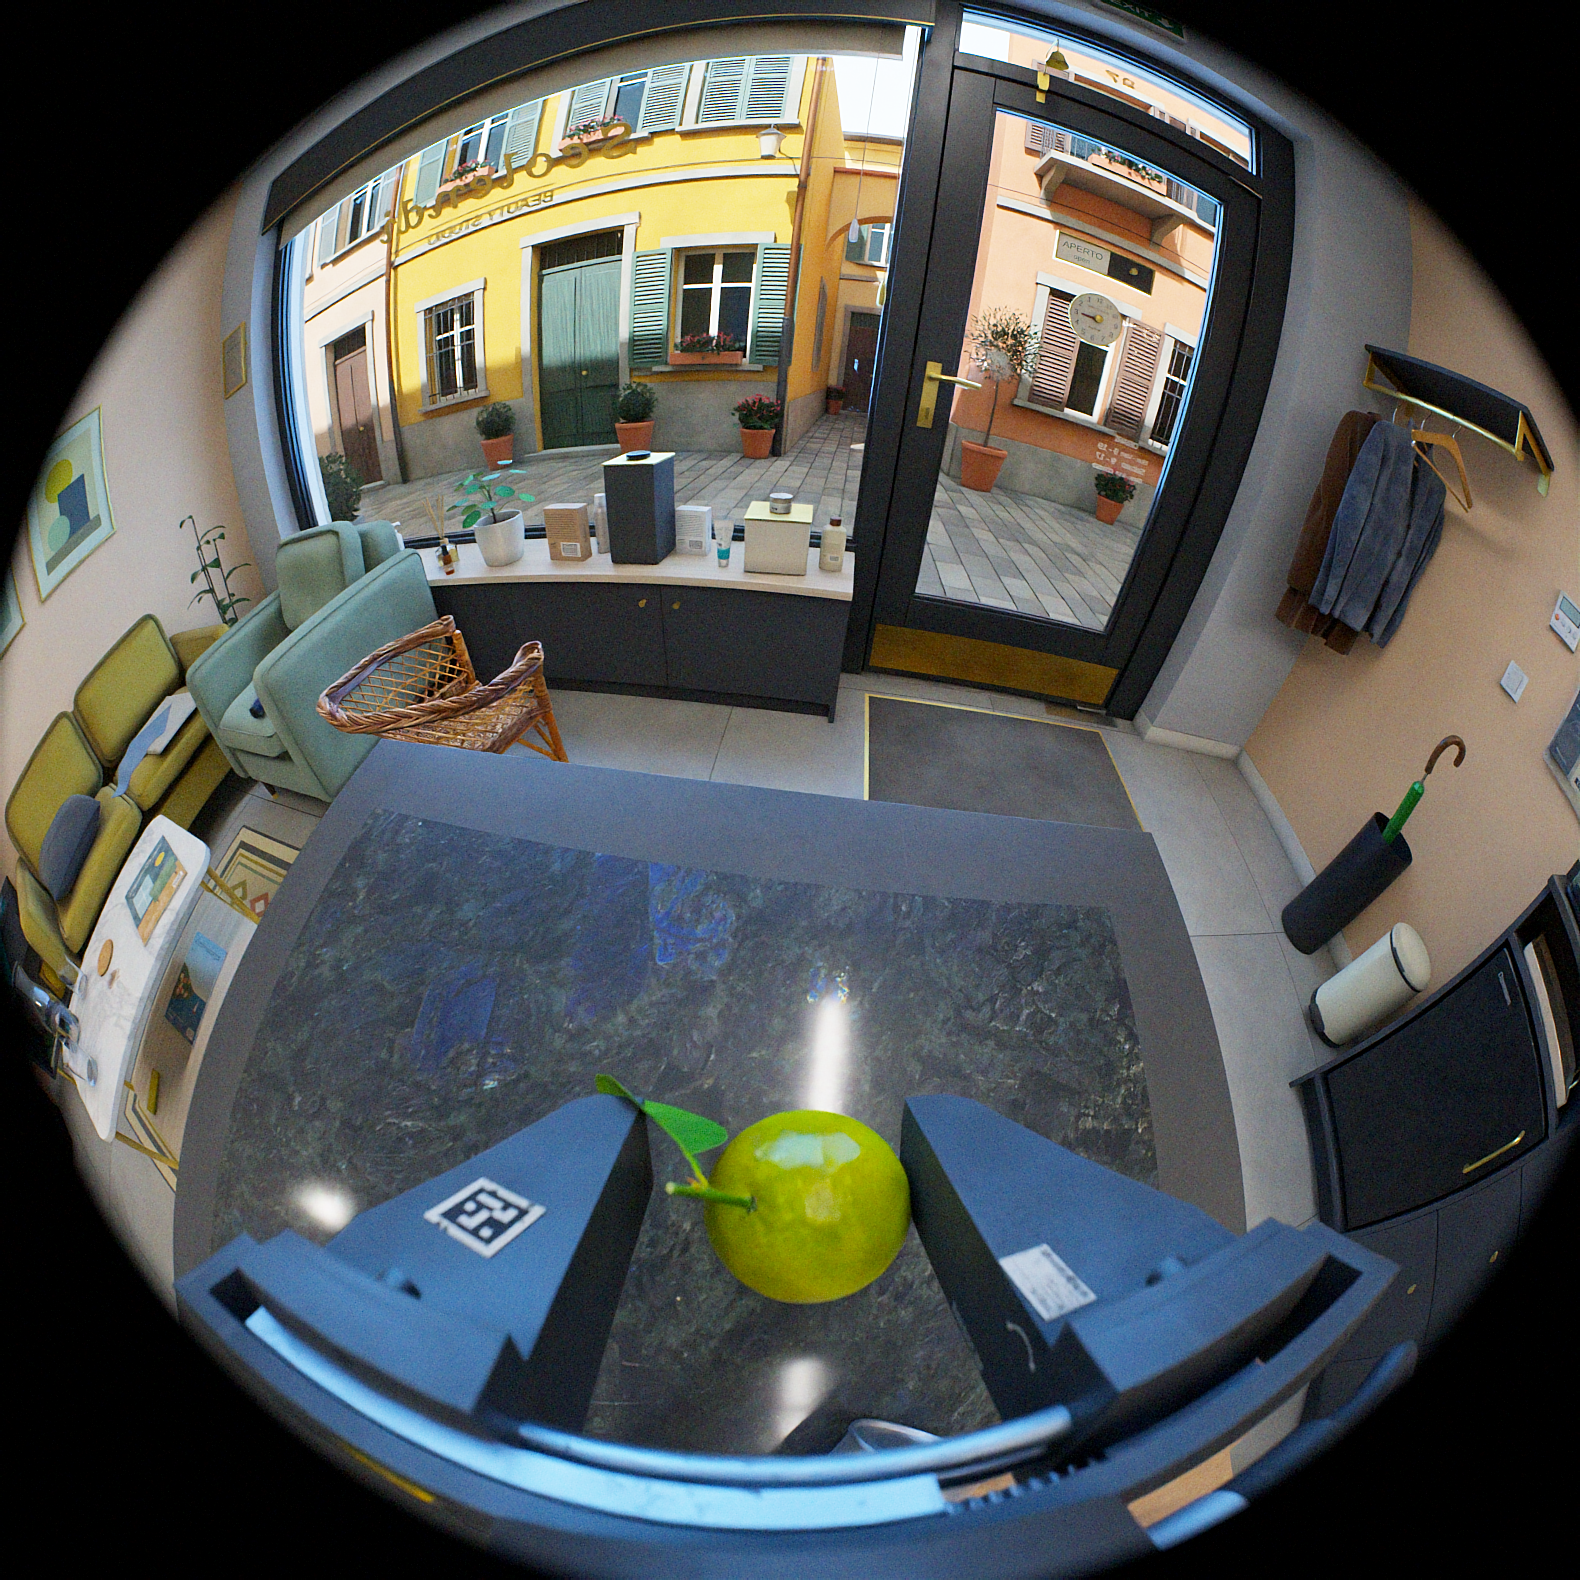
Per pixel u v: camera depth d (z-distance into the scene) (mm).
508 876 225
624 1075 170
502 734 1008
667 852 251
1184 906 1213
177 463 539
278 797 1113
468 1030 168
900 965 218
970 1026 199
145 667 640
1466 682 590
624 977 200
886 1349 101
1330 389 676
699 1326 104
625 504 1184
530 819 254
